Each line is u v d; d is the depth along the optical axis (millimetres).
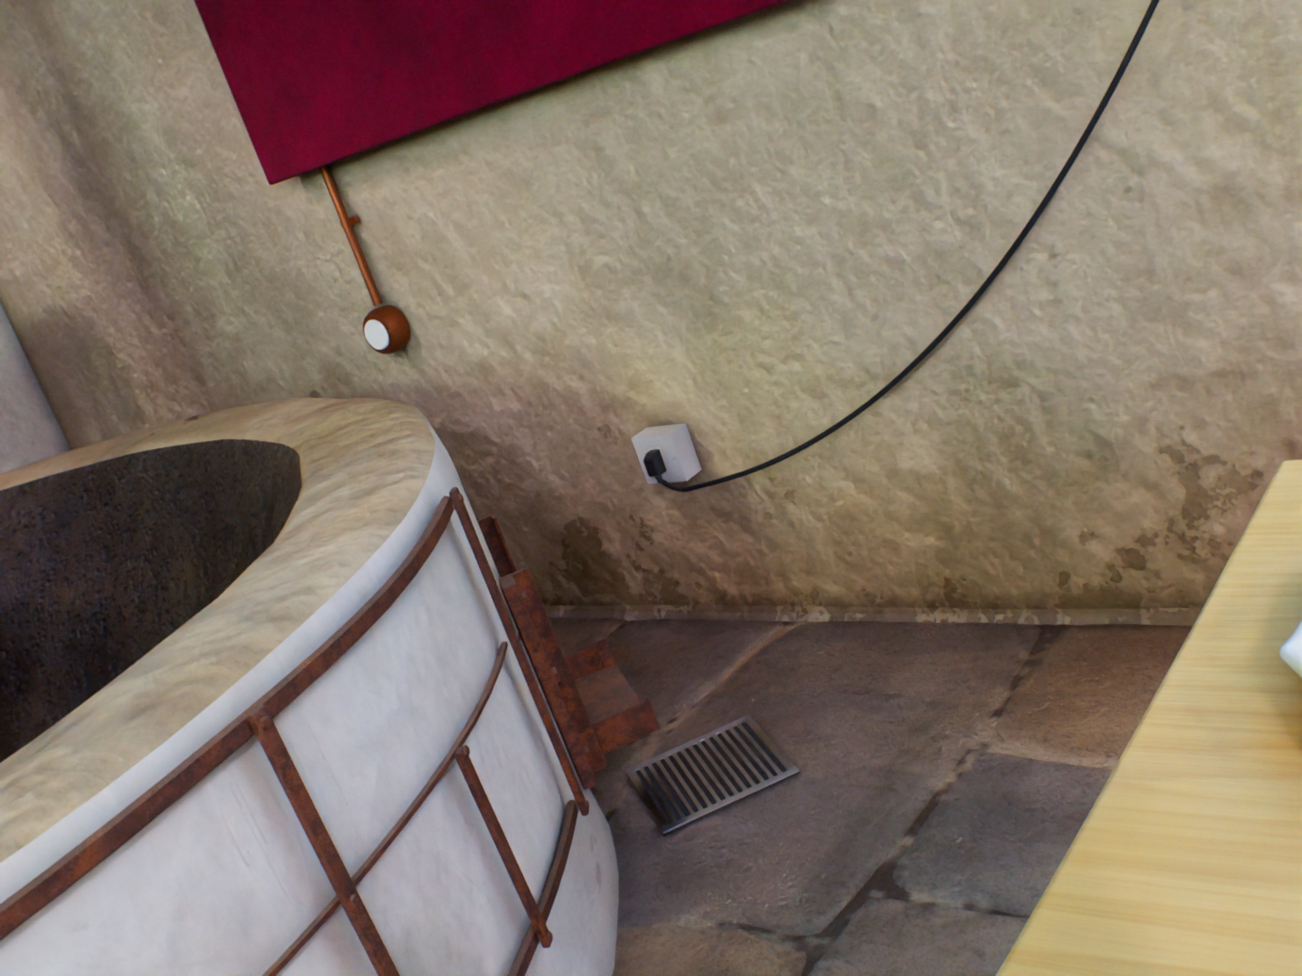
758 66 1810
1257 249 1534
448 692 1312
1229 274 1567
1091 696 1710
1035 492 1859
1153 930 297
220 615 1194
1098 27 1526
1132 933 299
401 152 2282
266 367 2802
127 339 3081
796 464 2088
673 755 1922
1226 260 1561
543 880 1411
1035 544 1897
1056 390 1770
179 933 958
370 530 1308
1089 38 1538
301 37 2204
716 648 2220
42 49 2769
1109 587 1857
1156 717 374
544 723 1512
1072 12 1535
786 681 2032
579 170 2075
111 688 1106
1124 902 309
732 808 1753
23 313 3324
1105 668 1760
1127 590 1842
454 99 2070
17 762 1012
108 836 902
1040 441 1819
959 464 1912
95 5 2596
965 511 1942
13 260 3235
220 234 2689
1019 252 1713
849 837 1606
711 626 2309
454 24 2001
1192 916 297
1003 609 1981
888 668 1964
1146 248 1612
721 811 1756
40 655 2361
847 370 1953
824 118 1789
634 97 1953
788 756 1828
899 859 1538
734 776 1813
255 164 2524
